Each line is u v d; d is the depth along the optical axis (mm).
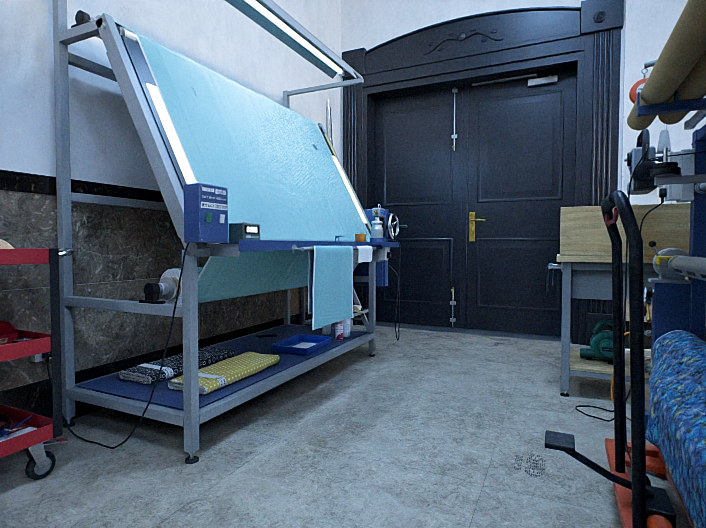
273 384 2028
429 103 4177
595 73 3388
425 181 4211
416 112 4233
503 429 1887
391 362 2965
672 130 3231
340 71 2877
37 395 1852
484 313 4016
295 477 1495
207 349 2400
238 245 1583
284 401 2222
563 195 3706
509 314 3922
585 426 1919
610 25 3323
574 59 3465
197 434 1605
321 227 2431
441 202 4151
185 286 1570
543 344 3510
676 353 1421
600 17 3339
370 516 1280
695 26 918
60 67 1848
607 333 2364
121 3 2201
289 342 2697
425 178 4210
